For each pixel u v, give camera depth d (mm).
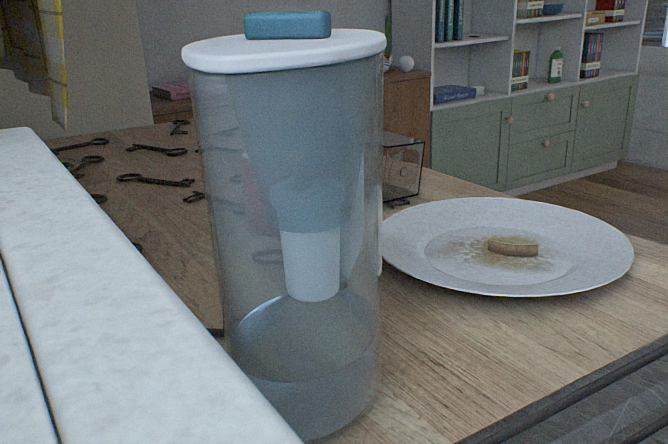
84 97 1341
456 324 537
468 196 849
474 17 3302
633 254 603
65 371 122
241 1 2662
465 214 747
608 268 589
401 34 3029
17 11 579
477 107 3106
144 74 1393
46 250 179
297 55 303
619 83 3652
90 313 143
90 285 157
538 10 3241
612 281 601
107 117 1378
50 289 155
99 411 110
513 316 547
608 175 3861
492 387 454
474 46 3348
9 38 526
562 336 514
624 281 601
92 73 1336
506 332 523
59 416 111
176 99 2330
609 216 3220
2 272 166
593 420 414
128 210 849
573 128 3552
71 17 1284
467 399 442
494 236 703
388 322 545
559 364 478
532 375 466
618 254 614
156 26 2507
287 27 359
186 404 110
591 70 3588
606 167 3940
